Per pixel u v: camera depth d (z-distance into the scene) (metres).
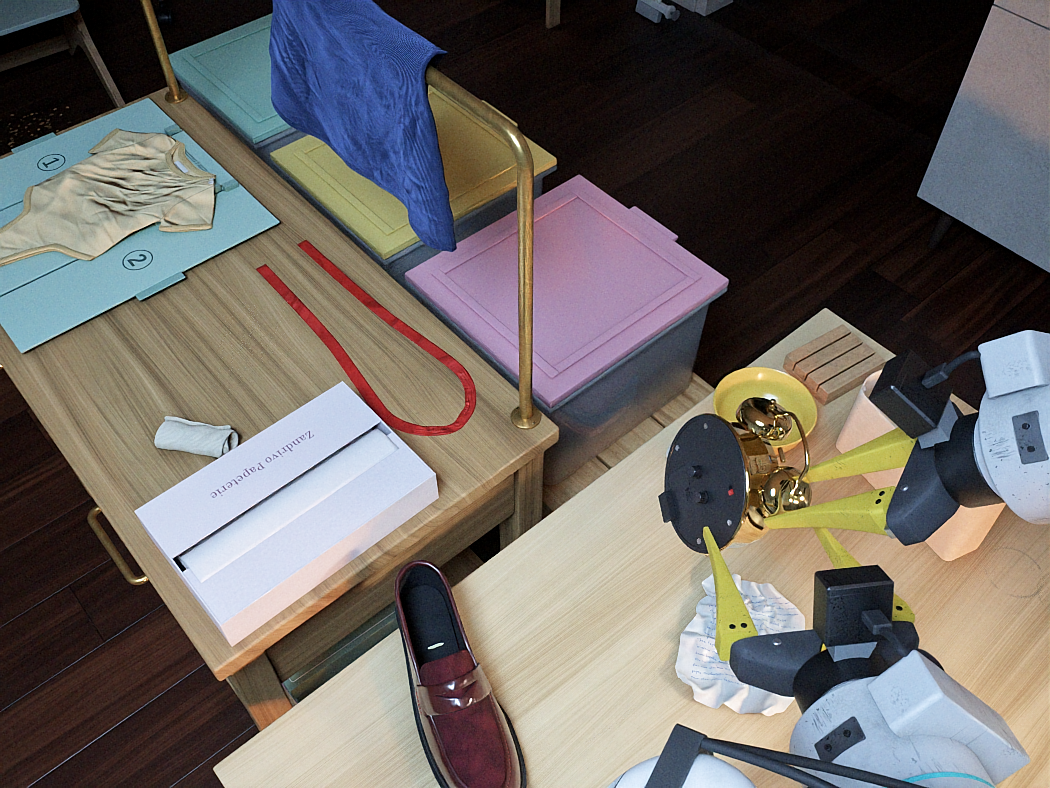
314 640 1.139
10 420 2.152
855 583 0.583
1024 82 2.013
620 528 1.142
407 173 1.037
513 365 1.389
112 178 1.463
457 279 1.500
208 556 1.016
